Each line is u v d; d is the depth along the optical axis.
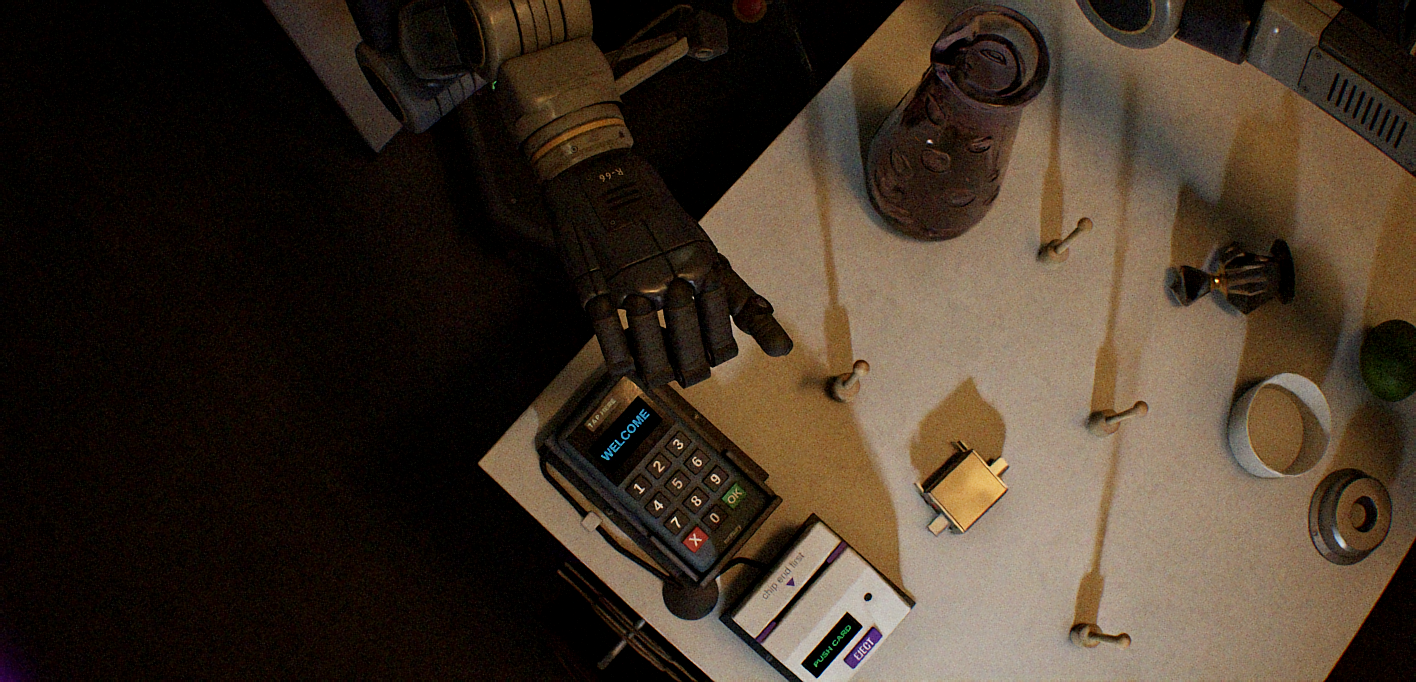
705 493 0.938
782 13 1.700
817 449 0.983
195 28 1.990
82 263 1.905
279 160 1.933
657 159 1.656
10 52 1.996
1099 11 0.809
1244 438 0.934
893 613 0.908
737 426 0.988
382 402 1.847
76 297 1.893
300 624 1.777
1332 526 0.926
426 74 0.871
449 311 1.875
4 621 1.778
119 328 1.880
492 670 1.760
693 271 0.661
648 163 0.701
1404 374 0.914
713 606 0.956
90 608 1.783
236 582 1.792
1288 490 0.965
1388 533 0.953
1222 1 0.748
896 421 0.986
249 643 1.771
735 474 0.944
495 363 1.857
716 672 0.947
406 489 1.819
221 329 1.876
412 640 1.771
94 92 1.971
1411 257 1.006
